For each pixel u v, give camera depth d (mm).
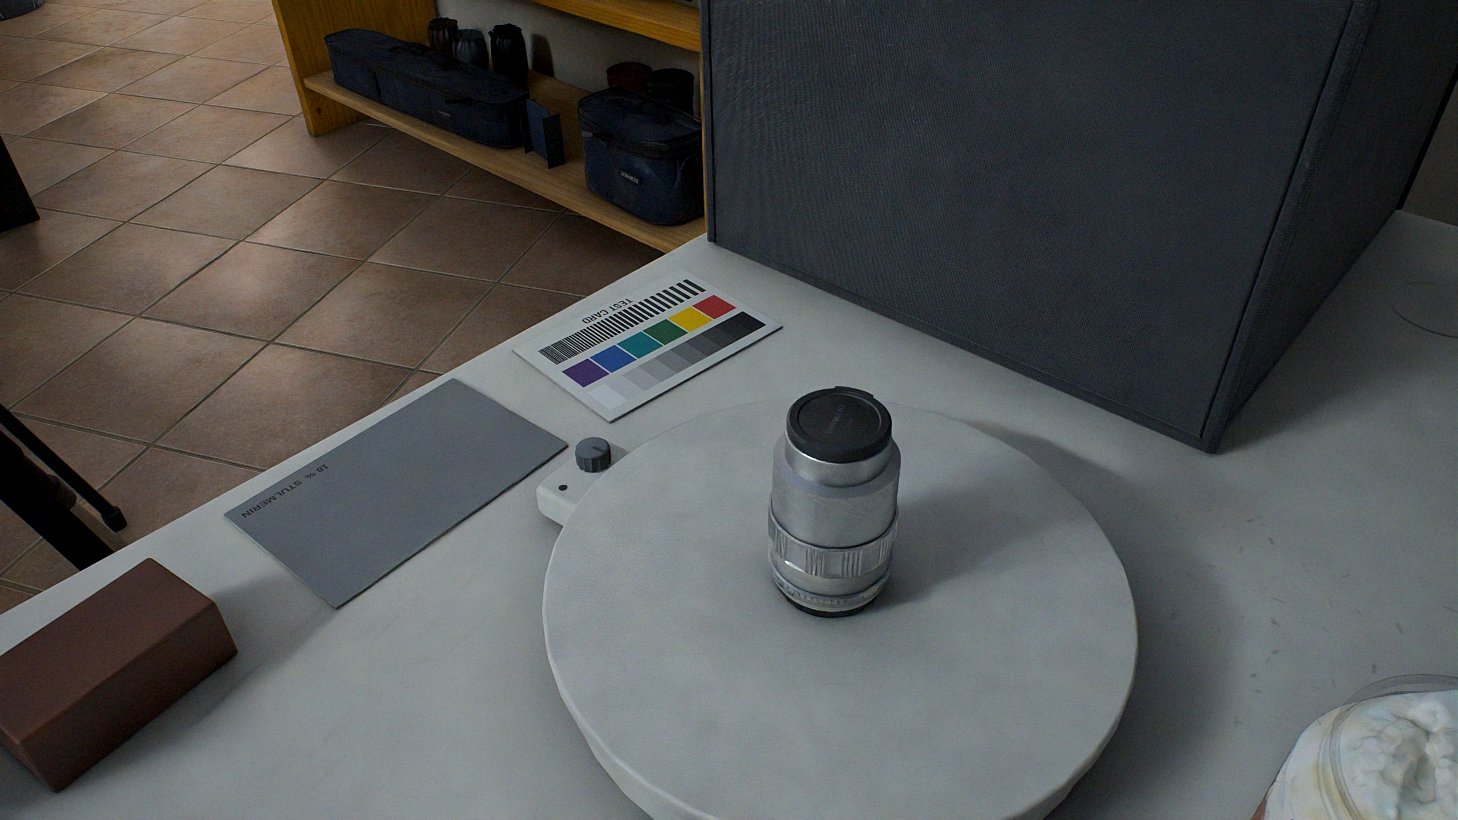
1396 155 651
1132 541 510
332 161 2508
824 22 590
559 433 582
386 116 2342
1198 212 498
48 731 397
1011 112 539
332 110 2626
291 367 1838
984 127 554
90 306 2011
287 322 1953
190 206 2334
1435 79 646
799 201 670
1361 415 583
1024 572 441
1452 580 486
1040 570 442
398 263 2119
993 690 395
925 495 480
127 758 423
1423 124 690
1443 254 720
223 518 533
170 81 2945
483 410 597
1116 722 383
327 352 1876
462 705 441
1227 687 441
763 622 422
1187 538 511
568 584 440
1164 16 465
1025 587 435
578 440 577
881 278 655
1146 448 564
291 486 548
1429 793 204
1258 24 441
